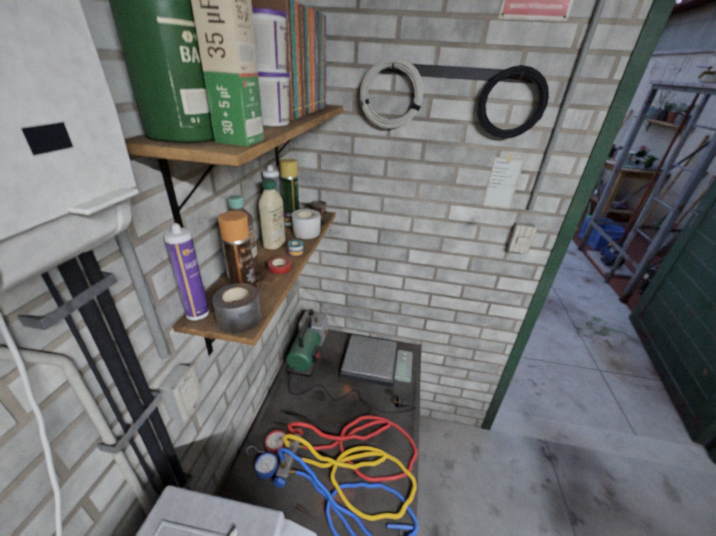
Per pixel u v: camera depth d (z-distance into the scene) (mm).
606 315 2987
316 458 1192
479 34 1052
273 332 1416
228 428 1122
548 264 1389
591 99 1087
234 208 873
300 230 1146
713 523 1635
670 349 2370
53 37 262
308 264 1609
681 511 1670
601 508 1658
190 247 699
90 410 565
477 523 1571
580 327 2825
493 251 1410
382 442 1255
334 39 1126
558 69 1063
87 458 592
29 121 251
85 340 555
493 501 1654
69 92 277
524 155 1204
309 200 1438
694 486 1776
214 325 768
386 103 1196
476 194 1303
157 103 532
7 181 244
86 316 523
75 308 492
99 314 538
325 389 1434
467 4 1021
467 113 1168
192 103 541
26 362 471
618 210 4702
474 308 1571
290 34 754
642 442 1969
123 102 564
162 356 724
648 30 976
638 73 1028
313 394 1417
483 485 1714
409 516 1057
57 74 267
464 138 1209
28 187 258
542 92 1064
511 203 1297
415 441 1266
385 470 1171
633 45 1004
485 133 1190
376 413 1357
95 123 302
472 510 1615
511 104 1132
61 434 538
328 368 1540
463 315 1602
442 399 1923
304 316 1628
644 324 2737
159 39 488
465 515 1595
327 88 1205
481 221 1354
